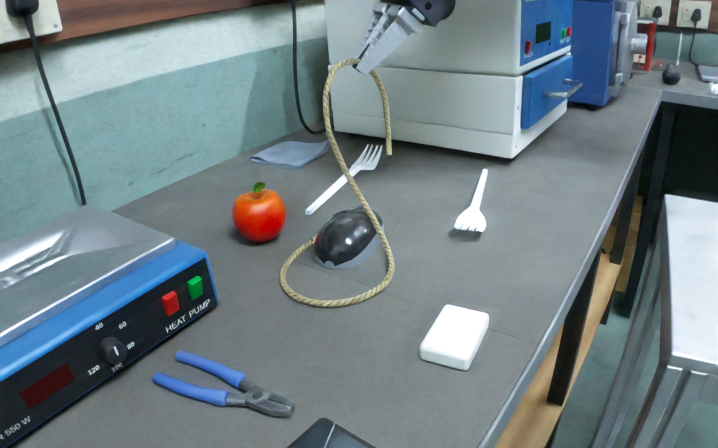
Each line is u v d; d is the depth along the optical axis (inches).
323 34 37.45
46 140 22.37
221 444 12.13
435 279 18.49
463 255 19.89
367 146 30.65
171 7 25.70
